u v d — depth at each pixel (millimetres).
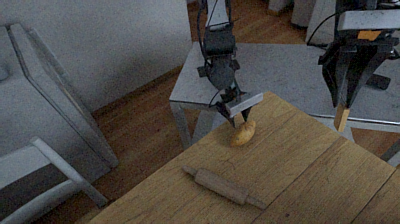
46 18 1291
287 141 674
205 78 1031
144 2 1575
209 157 665
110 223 573
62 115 1055
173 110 1015
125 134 1688
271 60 1067
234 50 563
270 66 1038
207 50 560
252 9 2816
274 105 775
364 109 821
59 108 1021
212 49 558
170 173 644
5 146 968
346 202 550
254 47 1154
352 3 379
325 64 436
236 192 549
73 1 1323
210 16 579
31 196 1191
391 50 348
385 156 945
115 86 1801
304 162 625
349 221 523
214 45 552
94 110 1807
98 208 877
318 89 909
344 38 374
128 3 1513
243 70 1040
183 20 1856
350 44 363
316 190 573
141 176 1442
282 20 2555
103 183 1440
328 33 1998
